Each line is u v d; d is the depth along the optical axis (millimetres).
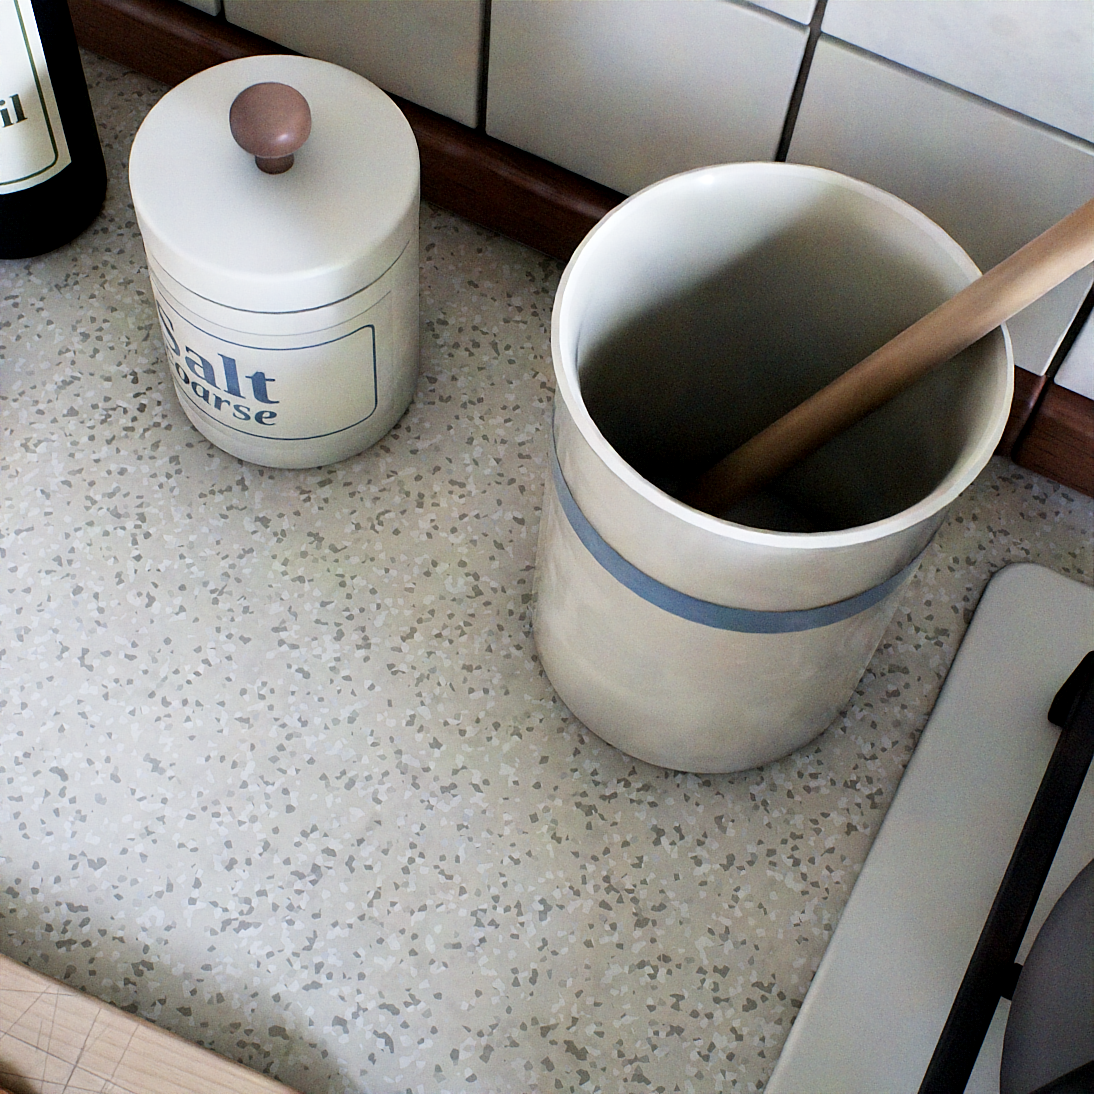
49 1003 471
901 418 492
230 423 558
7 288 605
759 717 496
